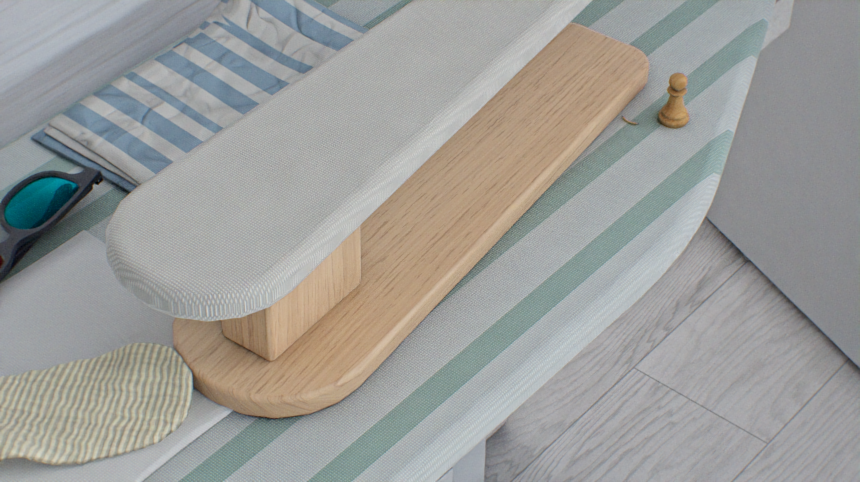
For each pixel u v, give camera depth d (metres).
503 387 0.982
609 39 1.196
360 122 0.955
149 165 1.108
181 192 0.911
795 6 2.066
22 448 0.921
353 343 0.980
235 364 0.968
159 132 1.133
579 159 1.127
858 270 2.124
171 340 1.003
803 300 2.251
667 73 1.195
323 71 0.988
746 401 2.168
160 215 0.897
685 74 1.194
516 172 1.091
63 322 1.012
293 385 0.956
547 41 1.037
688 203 1.097
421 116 0.959
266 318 0.946
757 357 2.224
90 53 1.233
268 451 0.944
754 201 2.278
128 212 0.899
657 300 2.300
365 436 0.952
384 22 1.026
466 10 1.034
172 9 1.279
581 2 1.058
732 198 2.323
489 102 1.143
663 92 1.179
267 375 0.962
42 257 1.055
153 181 0.917
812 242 2.192
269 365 0.967
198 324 0.990
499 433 2.128
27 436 0.935
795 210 2.202
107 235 0.894
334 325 0.991
